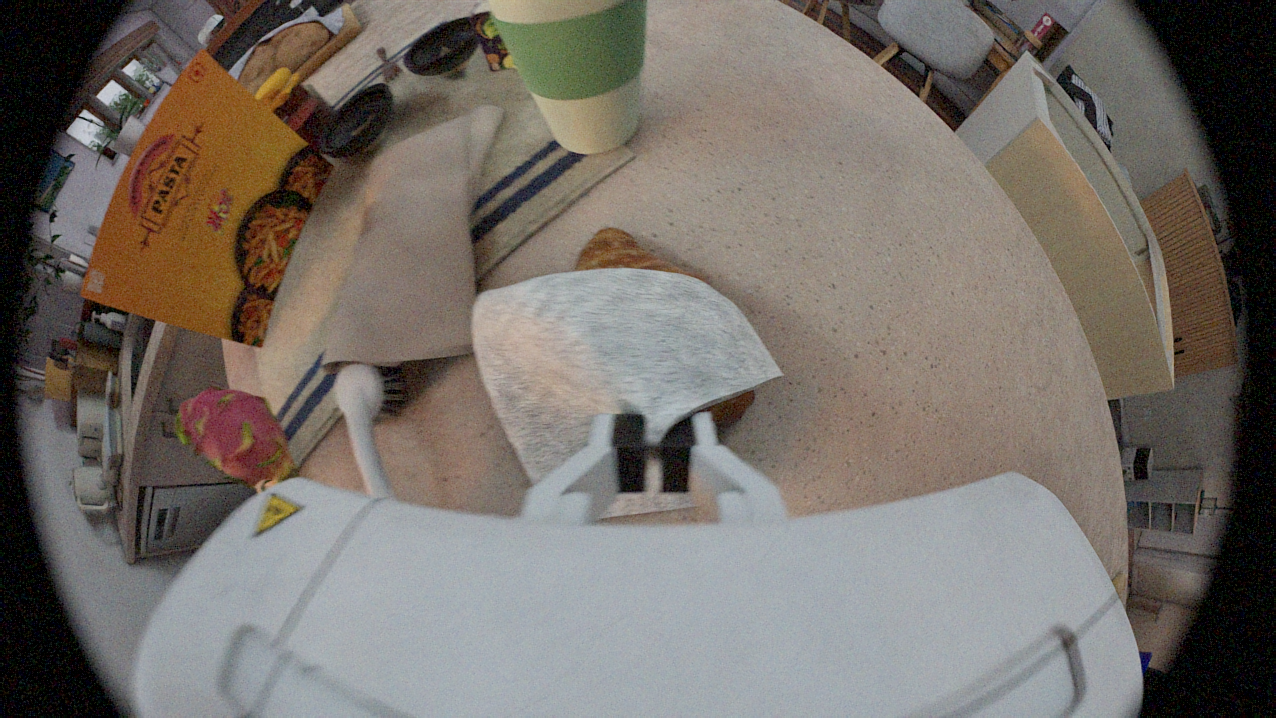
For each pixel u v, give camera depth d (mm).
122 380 306
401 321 198
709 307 140
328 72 321
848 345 204
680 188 229
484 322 168
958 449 186
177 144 81
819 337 207
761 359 138
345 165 262
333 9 417
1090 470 159
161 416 344
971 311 201
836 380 202
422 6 327
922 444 190
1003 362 192
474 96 259
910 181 221
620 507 194
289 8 312
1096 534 141
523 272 226
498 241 228
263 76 264
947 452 187
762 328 210
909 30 684
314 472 214
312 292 238
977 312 200
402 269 210
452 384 217
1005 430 183
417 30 307
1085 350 181
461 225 211
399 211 206
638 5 122
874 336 204
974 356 195
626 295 133
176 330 311
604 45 136
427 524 53
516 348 159
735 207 224
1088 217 277
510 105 252
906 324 204
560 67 146
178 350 343
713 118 238
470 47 235
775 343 208
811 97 239
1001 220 211
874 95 239
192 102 76
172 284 119
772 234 219
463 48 231
